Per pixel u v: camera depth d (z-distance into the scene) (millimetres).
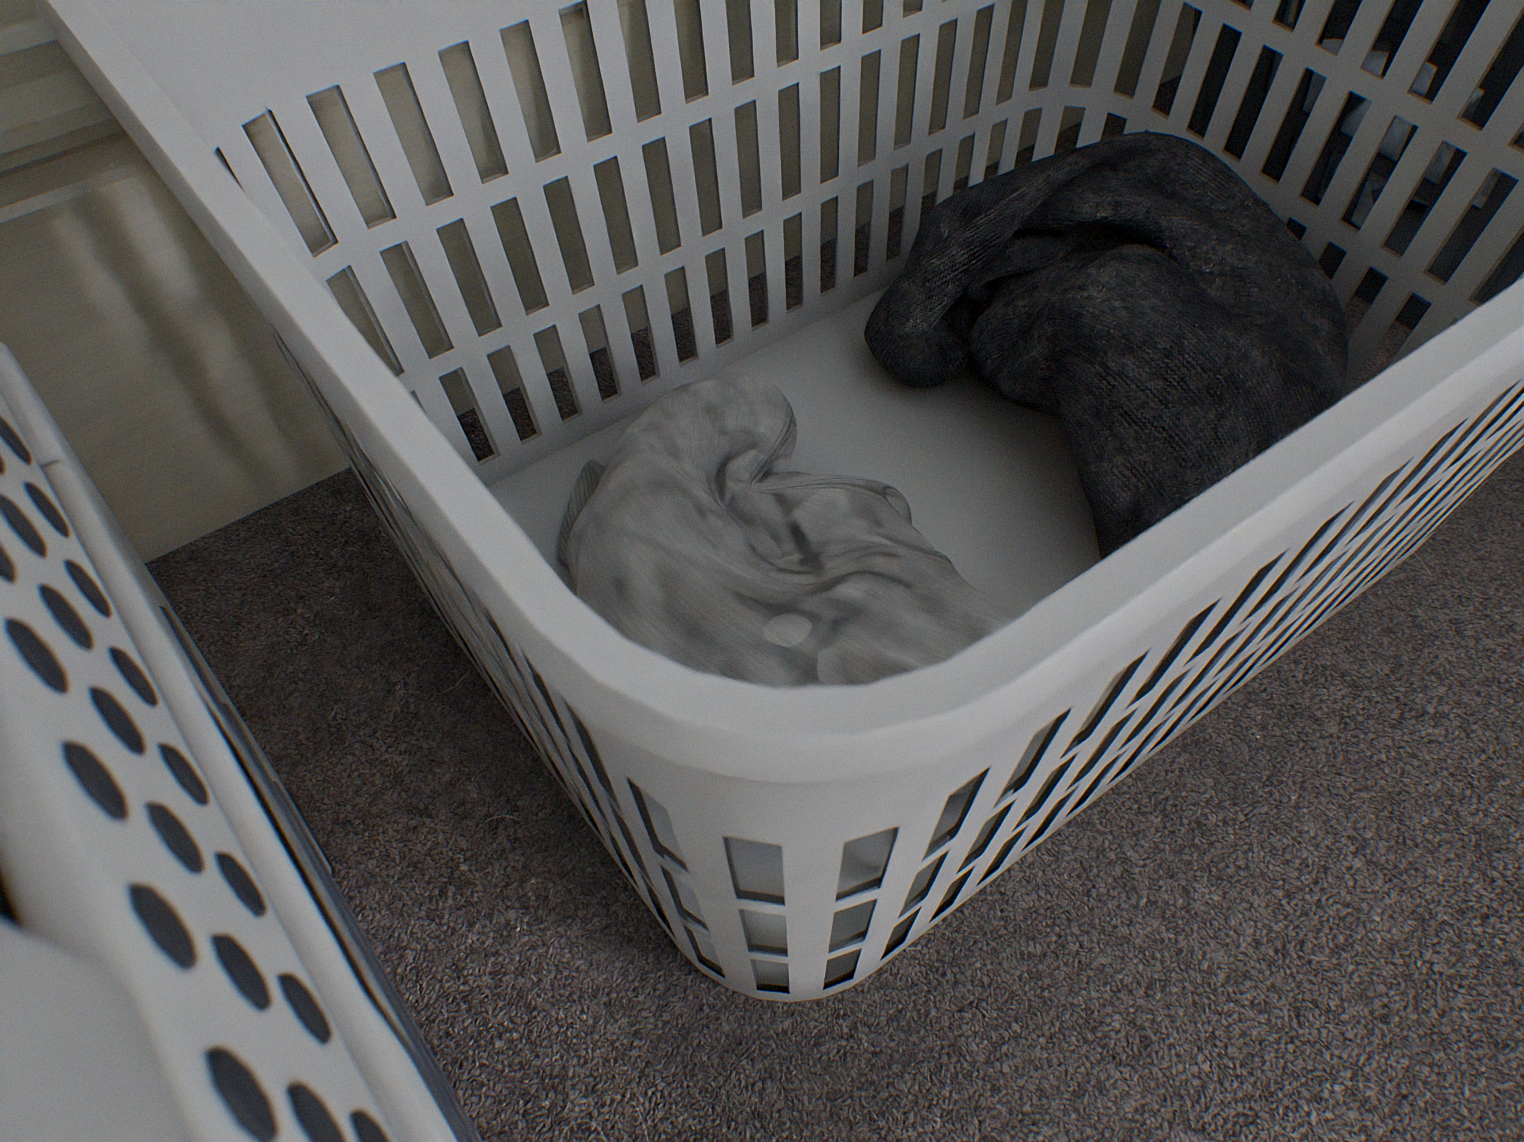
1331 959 399
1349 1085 375
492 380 485
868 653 375
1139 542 183
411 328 449
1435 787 439
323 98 414
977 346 512
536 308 481
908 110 600
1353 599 490
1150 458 451
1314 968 397
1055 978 394
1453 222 484
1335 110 503
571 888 411
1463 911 410
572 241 521
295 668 463
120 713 163
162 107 251
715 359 556
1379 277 592
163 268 416
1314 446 196
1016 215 499
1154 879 416
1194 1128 367
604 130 493
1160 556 181
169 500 480
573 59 463
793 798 202
